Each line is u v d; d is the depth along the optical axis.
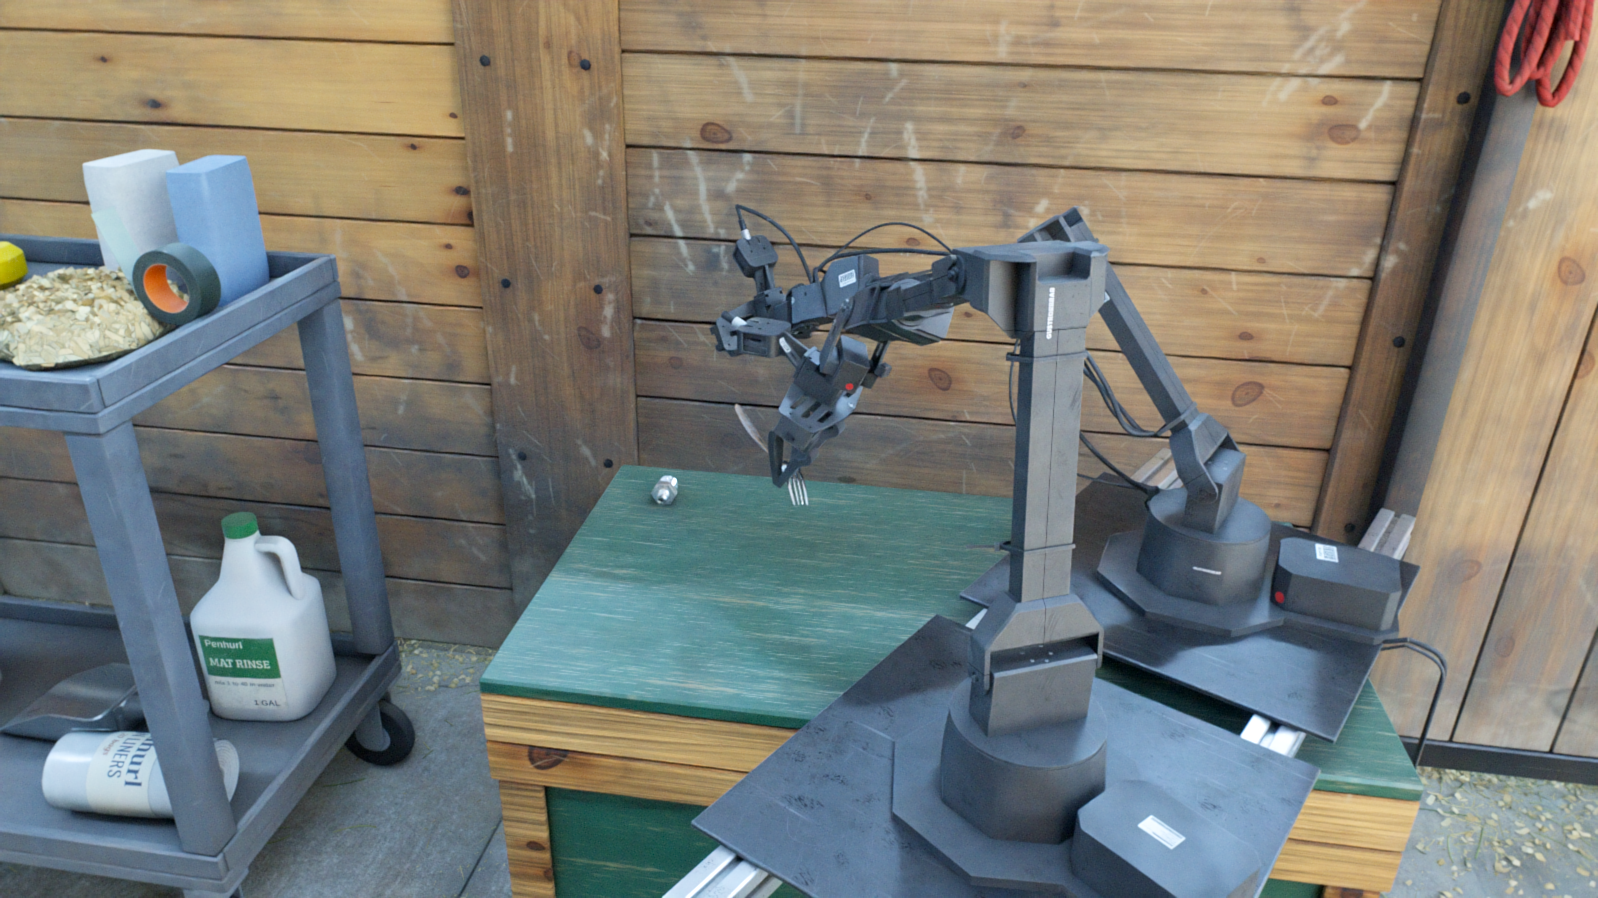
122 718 1.559
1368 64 1.464
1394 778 1.022
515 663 1.155
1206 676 1.078
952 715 0.890
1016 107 1.554
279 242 1.817
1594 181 1.405
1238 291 1.613
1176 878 0.779
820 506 1.474
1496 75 1.323
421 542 2.026
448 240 1.770
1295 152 1.522
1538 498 1.587
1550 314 1.480
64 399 1.086
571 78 1.612
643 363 1.807
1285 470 1.716
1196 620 1.148
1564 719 1.730
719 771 1.134
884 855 0.865
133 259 1.251
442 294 1.811
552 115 1.639
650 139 1.652
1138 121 1.537
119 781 1.396
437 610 2.087
